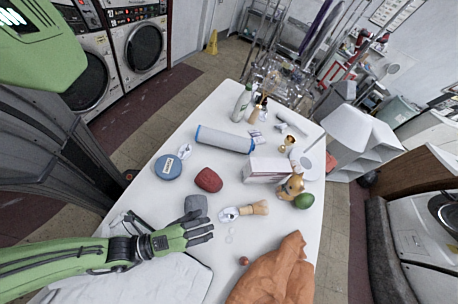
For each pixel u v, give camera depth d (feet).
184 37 7.474
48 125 1.106
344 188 6.258
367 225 5.402
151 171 1.744
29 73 0.559
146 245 1.004
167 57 6.730
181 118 5.889
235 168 2.083
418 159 4.911
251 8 10.094
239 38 12.620
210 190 1.700
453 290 3.304
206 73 8.028
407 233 4.194
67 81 0.704
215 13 8.184
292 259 1.454
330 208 5.487
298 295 1.244
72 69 0.726
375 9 8.064
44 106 1.065
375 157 4.951
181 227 1.078
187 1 5.940
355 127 1.465
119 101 5.513
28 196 3.075
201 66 8.308
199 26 8.057
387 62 9.641
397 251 4.207
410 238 4.078
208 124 2.373
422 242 3.838
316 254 1.704
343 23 9.220
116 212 1.391
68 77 0.707
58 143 1.212
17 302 2.389
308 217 1.966
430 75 9.177
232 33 12.412
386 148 4.855
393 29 8.341
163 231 1.082
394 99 10.139
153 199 1.585
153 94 6.190
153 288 1.041
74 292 0.897
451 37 7.996
